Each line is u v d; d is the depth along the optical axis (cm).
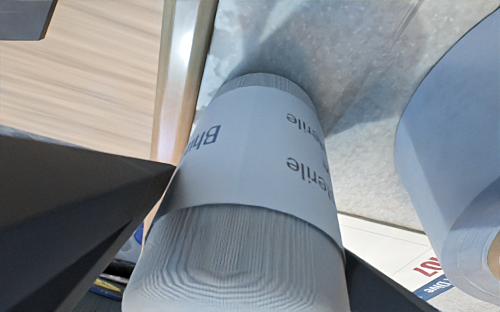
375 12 7.7
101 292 233.3
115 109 33.6
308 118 7.6
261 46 8.7
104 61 29.4
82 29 27.2
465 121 6.8
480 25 7.5
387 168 11.6
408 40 8.1
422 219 8.9
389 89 9.2
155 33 26.8
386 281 5.4
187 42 8.8
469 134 6.6
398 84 9.1
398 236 14.5
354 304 5.8
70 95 32.8
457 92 7.3
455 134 7.0
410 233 14.2
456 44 8.0
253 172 5.1
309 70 9.0
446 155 7.2
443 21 7.7
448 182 7.0
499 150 5.7
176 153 12.2
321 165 6.4
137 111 33.4
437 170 7.5
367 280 5.7
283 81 8.7
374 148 11.0
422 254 15.4
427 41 8.1
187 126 11.3
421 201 8.6
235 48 8.8
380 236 14.6
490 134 6.0
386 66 8.7
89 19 26.5
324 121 10.3
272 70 9.2
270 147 5.8
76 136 37.3
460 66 7.5
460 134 6.8
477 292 9.1
